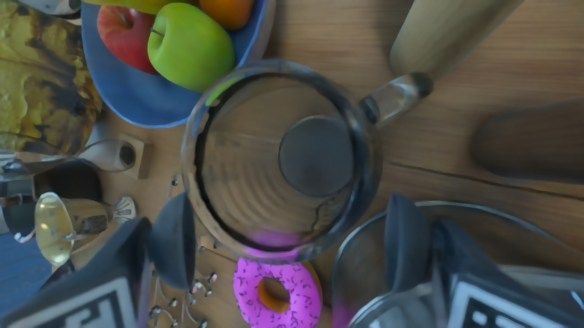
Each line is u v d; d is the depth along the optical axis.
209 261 0.263
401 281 0.062
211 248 0.261
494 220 0.133
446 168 0.167
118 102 0.214
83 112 0.285
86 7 0.217
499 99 0.153
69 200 0.246
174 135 0.276
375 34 0.182
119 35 0.182
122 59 0.196
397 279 0.062
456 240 0.060
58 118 0.266
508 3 0.083
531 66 0.146
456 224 0.069
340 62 0.194
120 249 0.056
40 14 0.236
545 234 0.143
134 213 0.305
